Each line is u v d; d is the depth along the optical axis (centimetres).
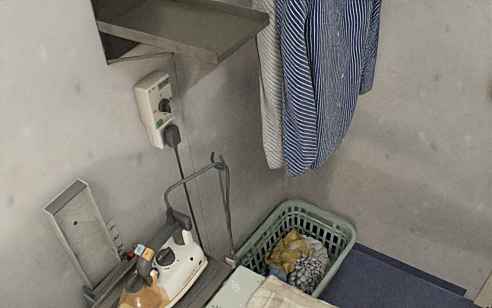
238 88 146.2
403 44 134.8
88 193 102.1
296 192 208.2
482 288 175.2
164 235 96.0
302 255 189.1
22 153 86.3
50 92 87.1
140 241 130.4
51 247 101.3
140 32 84.2
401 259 195.2
